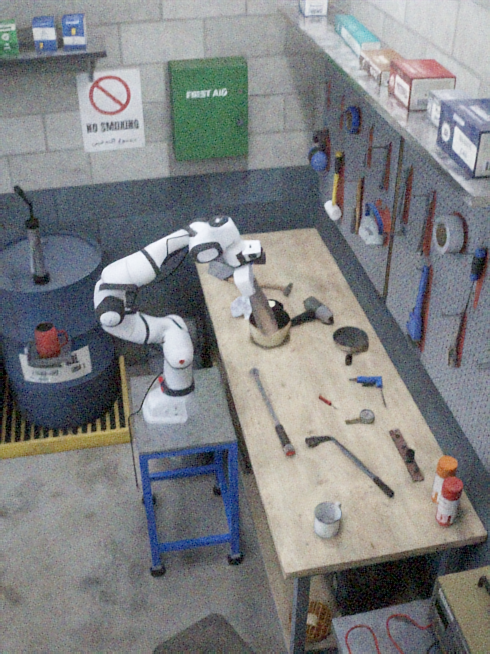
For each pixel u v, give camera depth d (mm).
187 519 3596
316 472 2635
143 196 3941
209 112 3595
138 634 3086
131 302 4297
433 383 2737
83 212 3923
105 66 3517
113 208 3945
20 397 3884
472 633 1977
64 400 3820
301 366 3116
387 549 2360
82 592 3253
